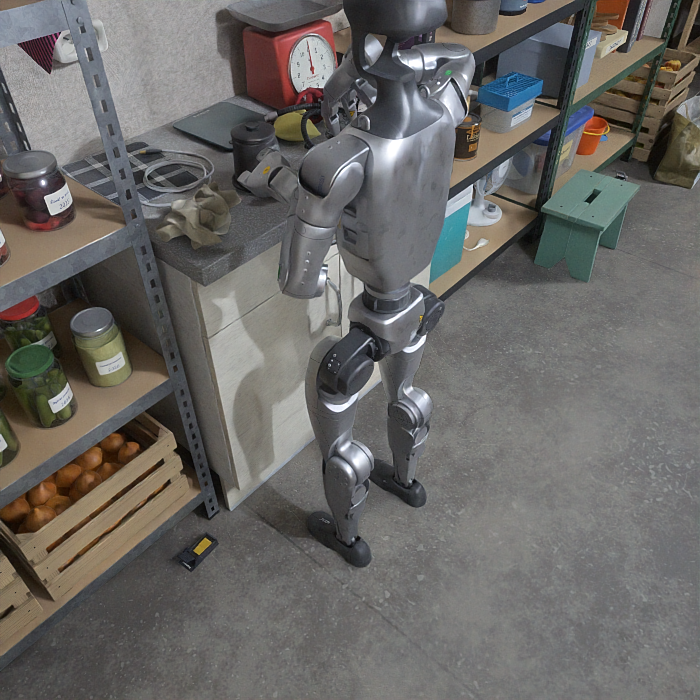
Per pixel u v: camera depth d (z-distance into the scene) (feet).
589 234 7.970
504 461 6.329
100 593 5.411
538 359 7.354
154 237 4.137
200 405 5.063
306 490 6.110
